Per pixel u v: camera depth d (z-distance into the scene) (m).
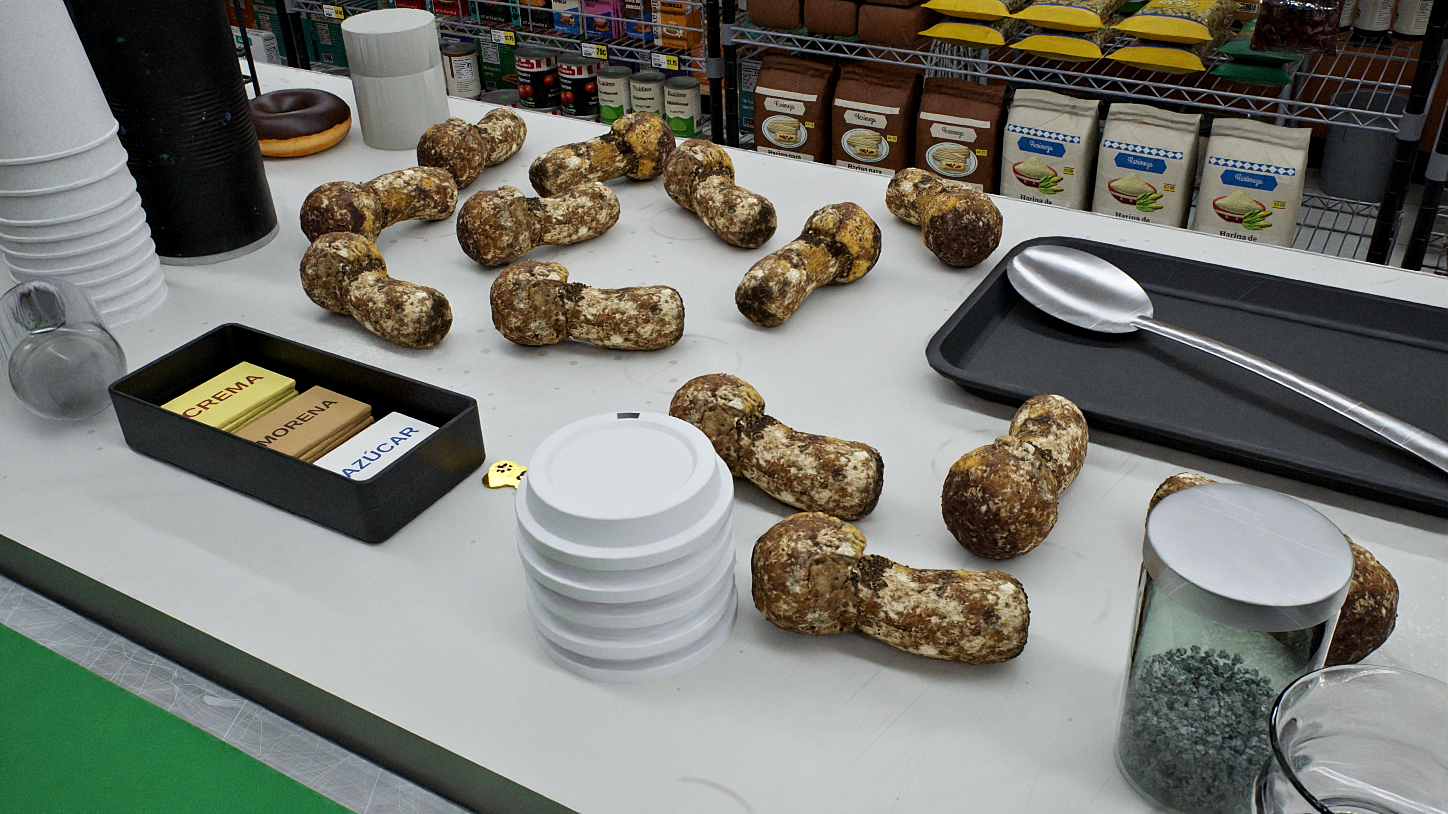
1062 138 2.159
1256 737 0.466
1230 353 0.736
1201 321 0.803
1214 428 0.698
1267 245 0.900
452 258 0.922
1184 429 0.665
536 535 0.525
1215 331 0.791
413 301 0.786
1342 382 0.735
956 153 2.274
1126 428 0.690
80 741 0.565
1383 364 0.751
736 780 0.501
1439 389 0.726
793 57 2.410
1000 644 0.531
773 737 0.519
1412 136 1.870
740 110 2.949
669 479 0.536
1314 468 0.633
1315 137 3.827
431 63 1.097
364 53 1.072
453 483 0.672
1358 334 0.783
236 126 0.903
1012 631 0.530
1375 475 0.625
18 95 0.757
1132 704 0.485
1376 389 0.728
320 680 0.555
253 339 0.756
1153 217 2.141
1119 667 0.548
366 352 0.806
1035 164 2.206
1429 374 0.740
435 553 0.629
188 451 0.683
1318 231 3.481
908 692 0.539
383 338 0.820
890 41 2.223
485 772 0.512
